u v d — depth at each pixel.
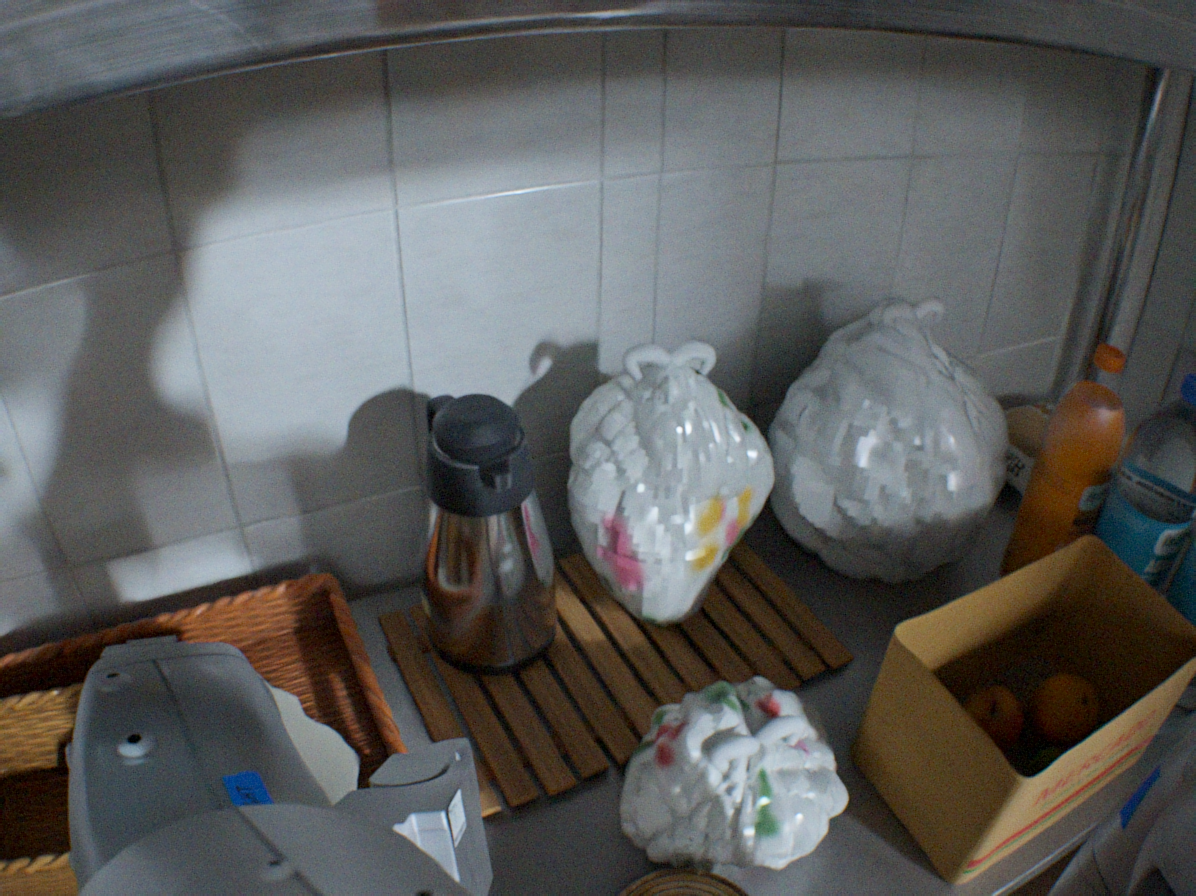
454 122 0.748
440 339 0.862
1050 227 1.118
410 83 0.713
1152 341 1.319
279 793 0.104
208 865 0.068
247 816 0.083
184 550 0.873
